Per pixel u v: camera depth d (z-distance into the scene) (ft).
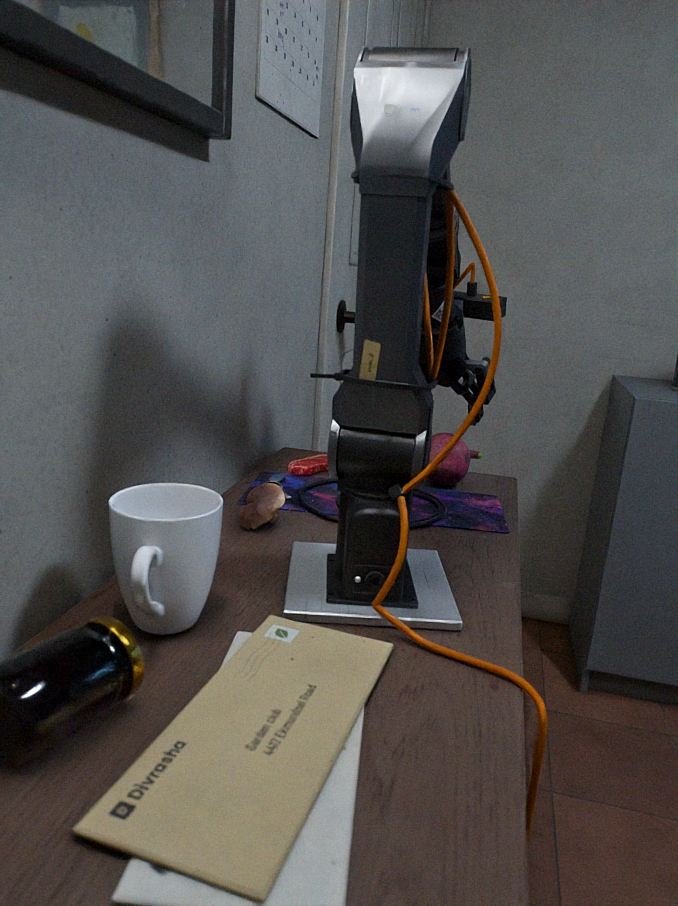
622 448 5.748
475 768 1.378
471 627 1.919
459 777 1.351
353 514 1.886
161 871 1.087
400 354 1.812
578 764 5.330
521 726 1.518
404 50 1.704
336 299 4.284
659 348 6.625
